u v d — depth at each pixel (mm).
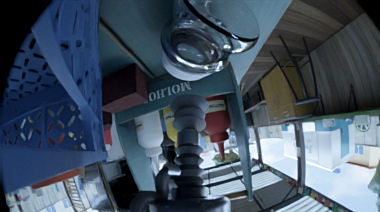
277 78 1492
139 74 151
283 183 3046
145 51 121
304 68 1235
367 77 312
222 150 258
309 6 299
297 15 453
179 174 54
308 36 683
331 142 2347
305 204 1814
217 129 237
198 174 58
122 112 210
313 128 3096
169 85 200
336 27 349
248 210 2468
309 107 1323
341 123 2234
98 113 111
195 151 61
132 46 103
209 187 4275
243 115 201
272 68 1589
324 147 2681
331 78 826
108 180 2102
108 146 316
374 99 307
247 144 214
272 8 67
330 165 2427
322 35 575
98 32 56
